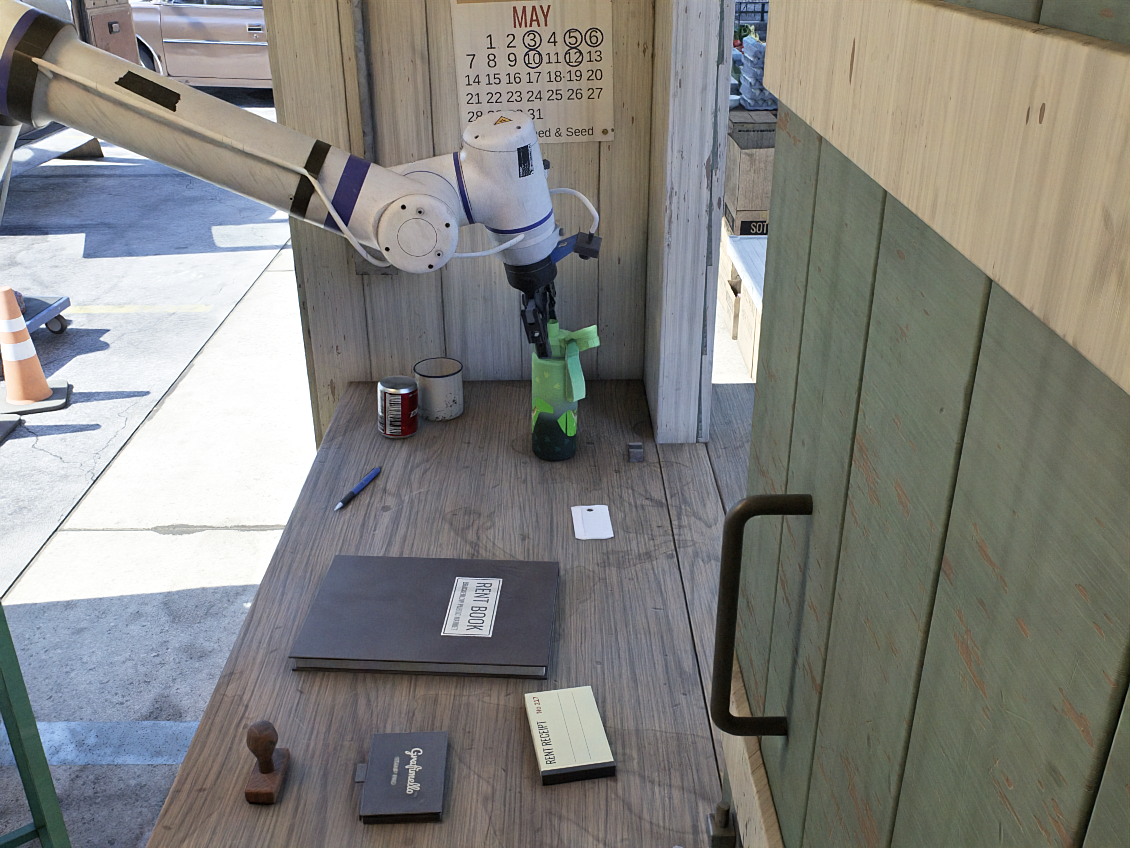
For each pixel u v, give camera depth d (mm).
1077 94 260
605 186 1836
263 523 3286
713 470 1669
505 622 1274
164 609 2883
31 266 5673
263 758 1046
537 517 1540
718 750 1111
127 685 2601
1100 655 274
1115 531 267
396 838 1009
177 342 4666
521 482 1635
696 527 1512
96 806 2250
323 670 1228
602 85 1760
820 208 561
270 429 3882
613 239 1878
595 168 1822
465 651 1224
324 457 1712
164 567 3068
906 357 425
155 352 4561
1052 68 273
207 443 3781
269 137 1246
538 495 1598
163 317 4954
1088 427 280
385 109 1776
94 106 1200
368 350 1966
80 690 2585
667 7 1524
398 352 1967
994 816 342
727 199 4945
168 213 6657
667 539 1485
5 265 5691
